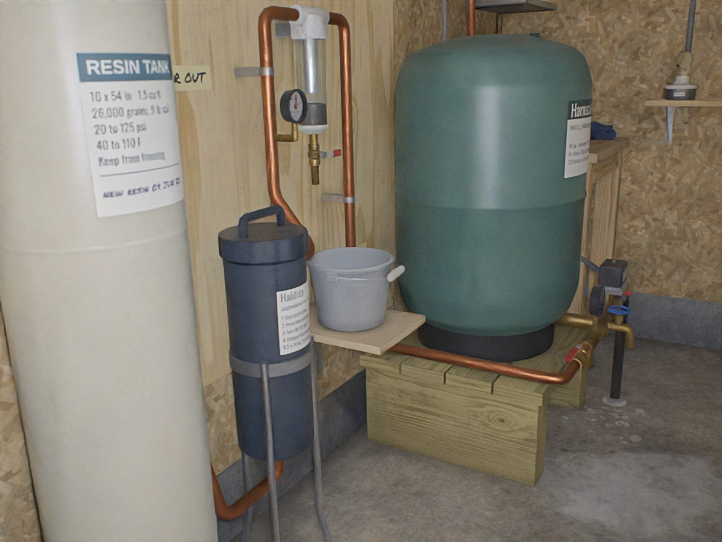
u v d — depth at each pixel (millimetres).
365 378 2225
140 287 874
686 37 2539
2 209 825
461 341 1995
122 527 939
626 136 2758
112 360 875
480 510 1802
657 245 2802
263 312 1313
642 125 2717
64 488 922
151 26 836
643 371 2603
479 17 2683
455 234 1846
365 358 2058
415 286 1985
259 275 1292
